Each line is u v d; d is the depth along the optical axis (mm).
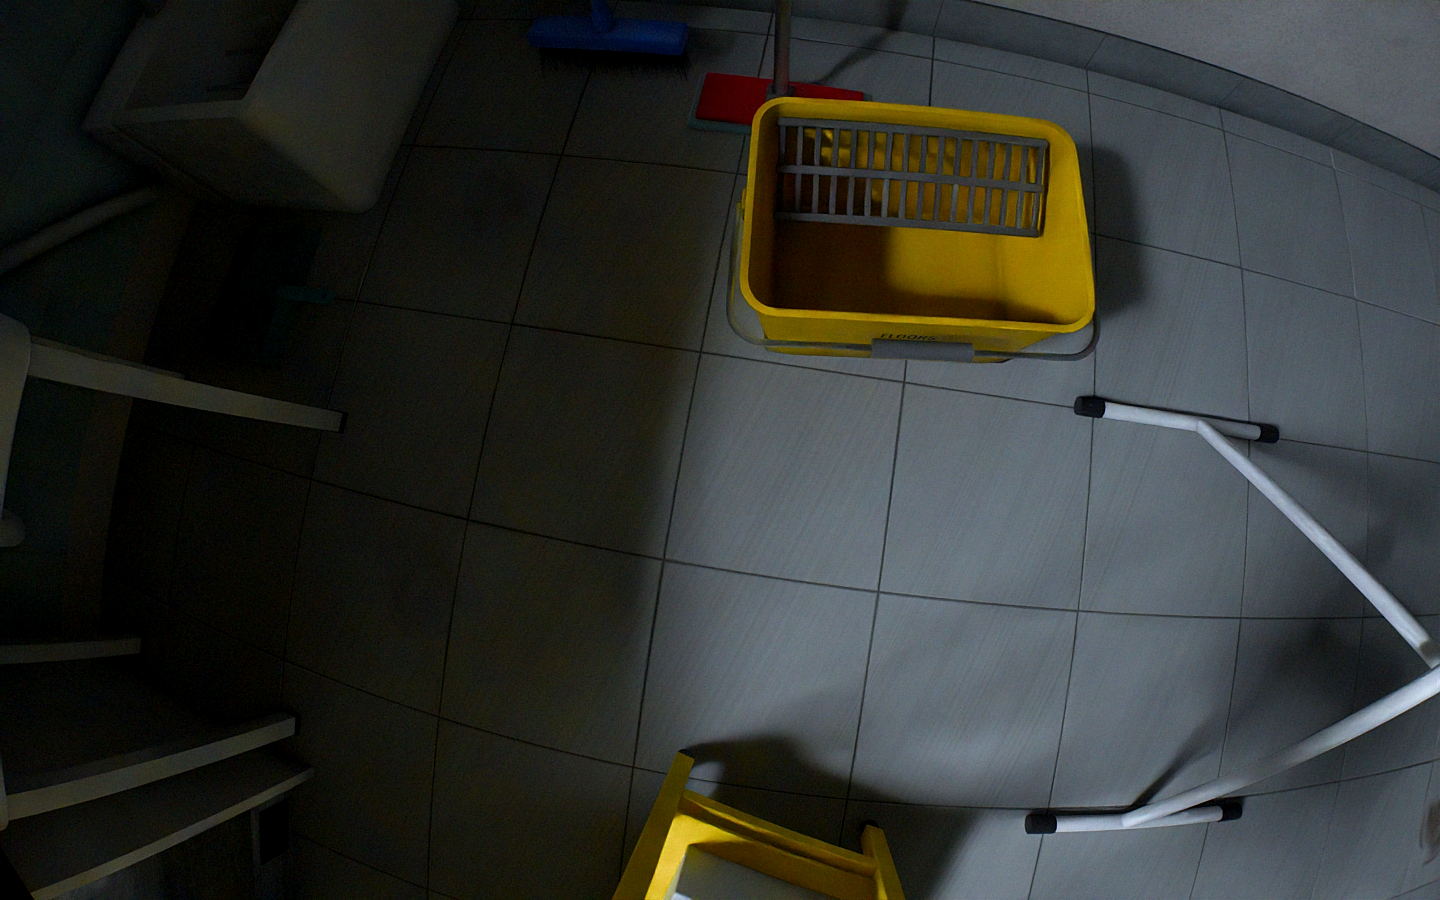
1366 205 992
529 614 781
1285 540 834
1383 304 941
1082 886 707
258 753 670
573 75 980
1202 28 856
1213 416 877
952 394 872
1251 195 977
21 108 481
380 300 877
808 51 1003
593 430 843
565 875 694
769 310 629
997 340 719
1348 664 786
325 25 687
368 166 867
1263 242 955
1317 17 747
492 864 691
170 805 457
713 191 933
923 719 767
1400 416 890
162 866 397
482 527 805
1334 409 887
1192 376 891
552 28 875
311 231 872
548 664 766
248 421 822
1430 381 909
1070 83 1011
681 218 921
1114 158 977
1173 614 806
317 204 879
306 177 774
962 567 816
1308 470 861
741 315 888
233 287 866
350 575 778
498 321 877
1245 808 732
